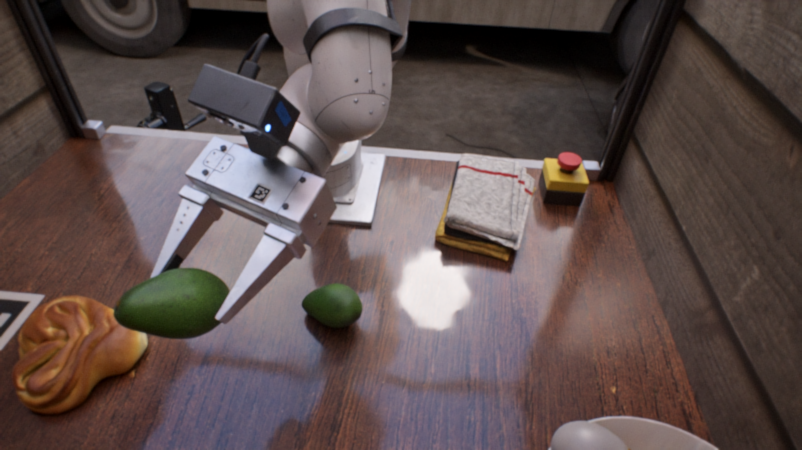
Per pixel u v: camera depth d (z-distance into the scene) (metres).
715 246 0.593
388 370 0.619
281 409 0.576
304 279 0.728
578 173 0.864
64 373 0.558
